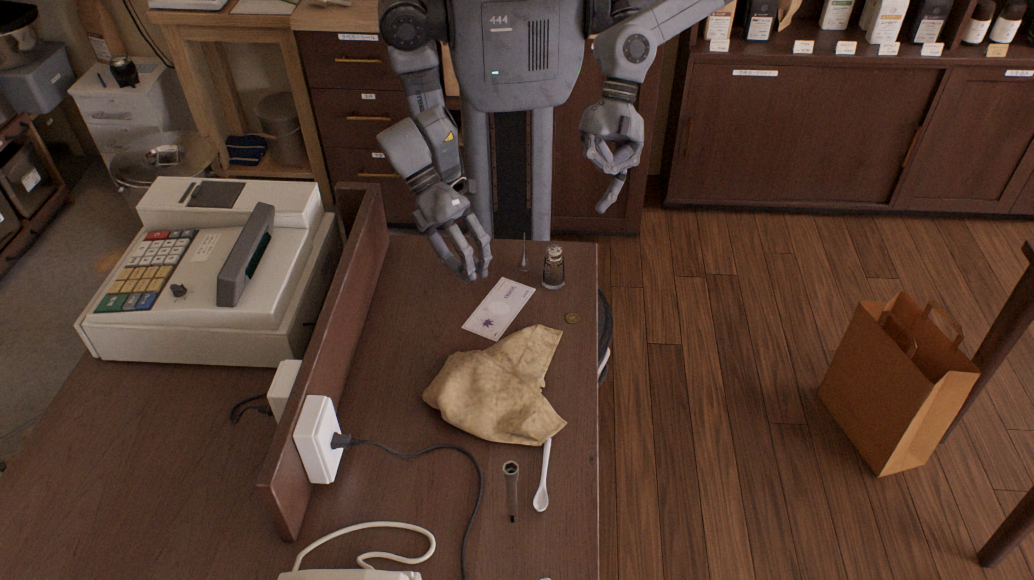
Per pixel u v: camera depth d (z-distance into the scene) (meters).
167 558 1.049
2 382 2.436
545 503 1.097
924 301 2.696
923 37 2.567
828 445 2.249
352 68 2.454
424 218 1.332
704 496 2.124
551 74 1.606
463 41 1.537
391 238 1.557
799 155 2.845
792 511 2.090
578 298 1.425
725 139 2.798
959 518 2.076
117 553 1.055
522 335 1.326
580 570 1.033
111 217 3.063
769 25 2.567
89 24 2.867
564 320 1.382
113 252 2.904
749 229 2.998
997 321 1.931
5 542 1.069
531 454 1.170
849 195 2.958
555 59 1.585
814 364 2.481
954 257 2.870
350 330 1.288
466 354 1.274
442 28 1.496
